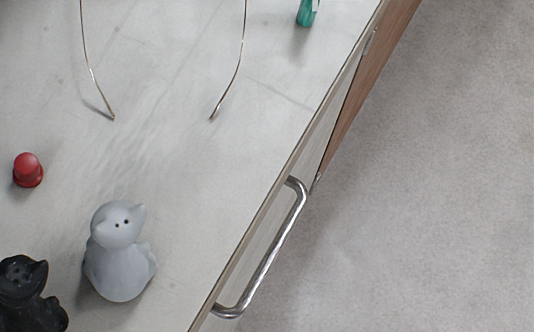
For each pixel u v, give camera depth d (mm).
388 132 1941
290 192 1373
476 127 1962
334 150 1774
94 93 924
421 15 2027
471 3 2046
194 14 959
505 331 1841
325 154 1622
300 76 949
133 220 779
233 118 929
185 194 902
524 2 2058
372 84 1832
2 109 911
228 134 924
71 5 949
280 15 967
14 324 802
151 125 920
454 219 1899
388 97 1964
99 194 895
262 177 914
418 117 1957
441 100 1973
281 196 1280
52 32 939
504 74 2003
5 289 747
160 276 877
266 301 1816
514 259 1885
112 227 773
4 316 800
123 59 937
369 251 1864
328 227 1871
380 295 1840
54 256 874
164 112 925
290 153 924
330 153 1718
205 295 876
